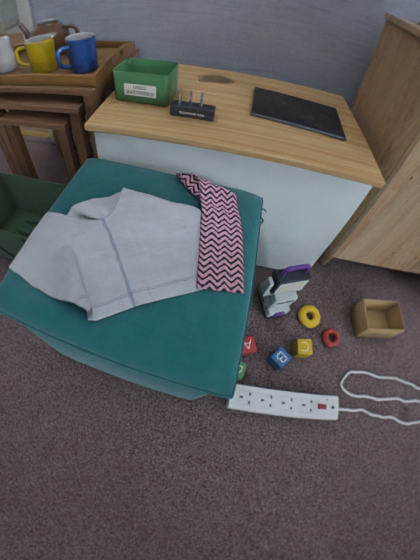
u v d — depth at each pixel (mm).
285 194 618
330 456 507
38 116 747
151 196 492
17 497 439
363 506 407
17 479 468
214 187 521
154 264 437
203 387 334
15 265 427
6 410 580
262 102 656
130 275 420
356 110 729
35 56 651
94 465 515
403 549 315
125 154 654
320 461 503
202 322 376
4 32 3063
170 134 561
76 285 366
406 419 534
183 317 380
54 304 389
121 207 483
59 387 637
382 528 360
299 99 685
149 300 391
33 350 697
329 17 650
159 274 425
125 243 458
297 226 685
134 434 571
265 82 763
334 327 745
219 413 606
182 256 448
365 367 654
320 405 567
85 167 589
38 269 421
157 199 486
